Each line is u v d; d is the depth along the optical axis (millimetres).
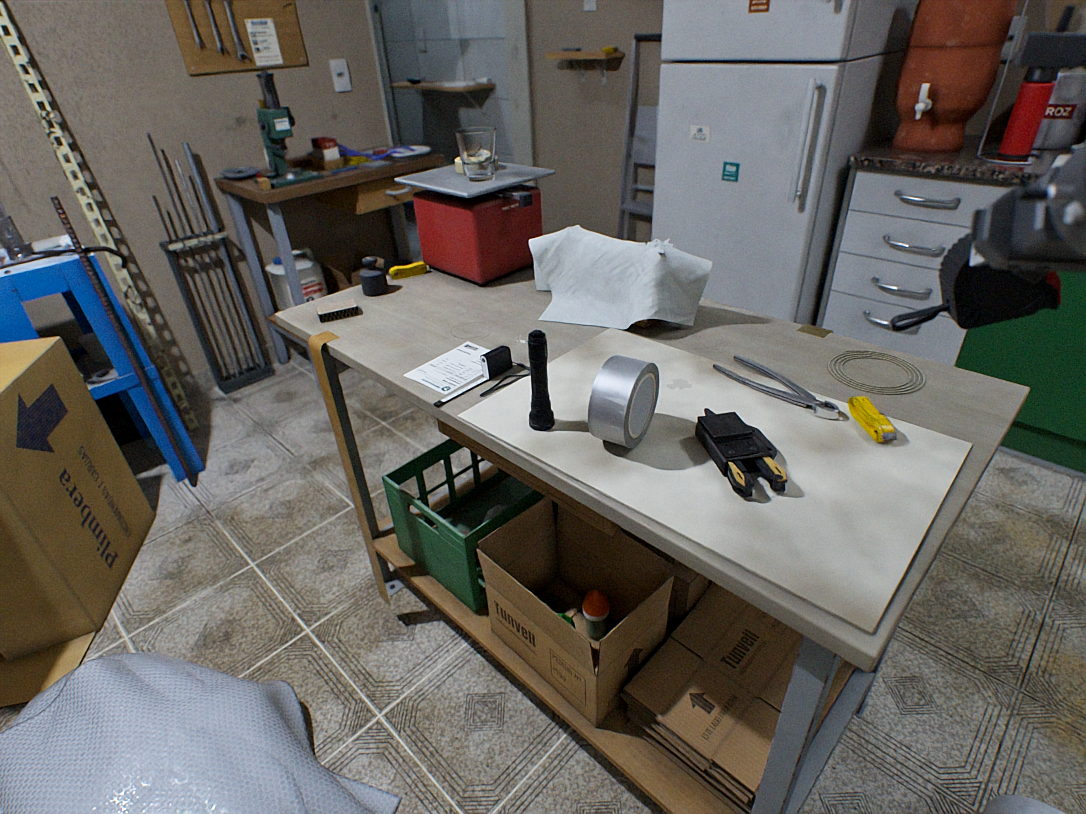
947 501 689
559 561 1389
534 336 770
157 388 1939
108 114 2060
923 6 1720
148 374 1903
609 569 1248
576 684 1108
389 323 1173
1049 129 1792
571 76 3103
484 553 1204
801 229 1944
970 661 1387
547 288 1265
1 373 1422
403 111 4180
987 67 1704
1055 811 955
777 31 1755
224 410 2468
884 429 770
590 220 3415
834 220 2074
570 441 814
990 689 1329
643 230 3189
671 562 1228
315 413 2416
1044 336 1758
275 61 2356
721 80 1925
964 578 1585
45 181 2005
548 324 1136
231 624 1570
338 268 2786
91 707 1160
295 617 1580
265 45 2312
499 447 832
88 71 1986
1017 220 430
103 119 2056
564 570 1390
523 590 1087
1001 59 1932
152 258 2302
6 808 1028
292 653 1488
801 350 1005
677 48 1981
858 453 764
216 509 1954
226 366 2640
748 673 1111
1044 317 1740
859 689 1184
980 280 549
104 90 2031
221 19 2184
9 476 1335
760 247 2067
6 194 1948
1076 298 1671
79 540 1540
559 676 1149
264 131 2132
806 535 650
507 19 3189
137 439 2318
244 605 1620
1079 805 1132
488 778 1222
